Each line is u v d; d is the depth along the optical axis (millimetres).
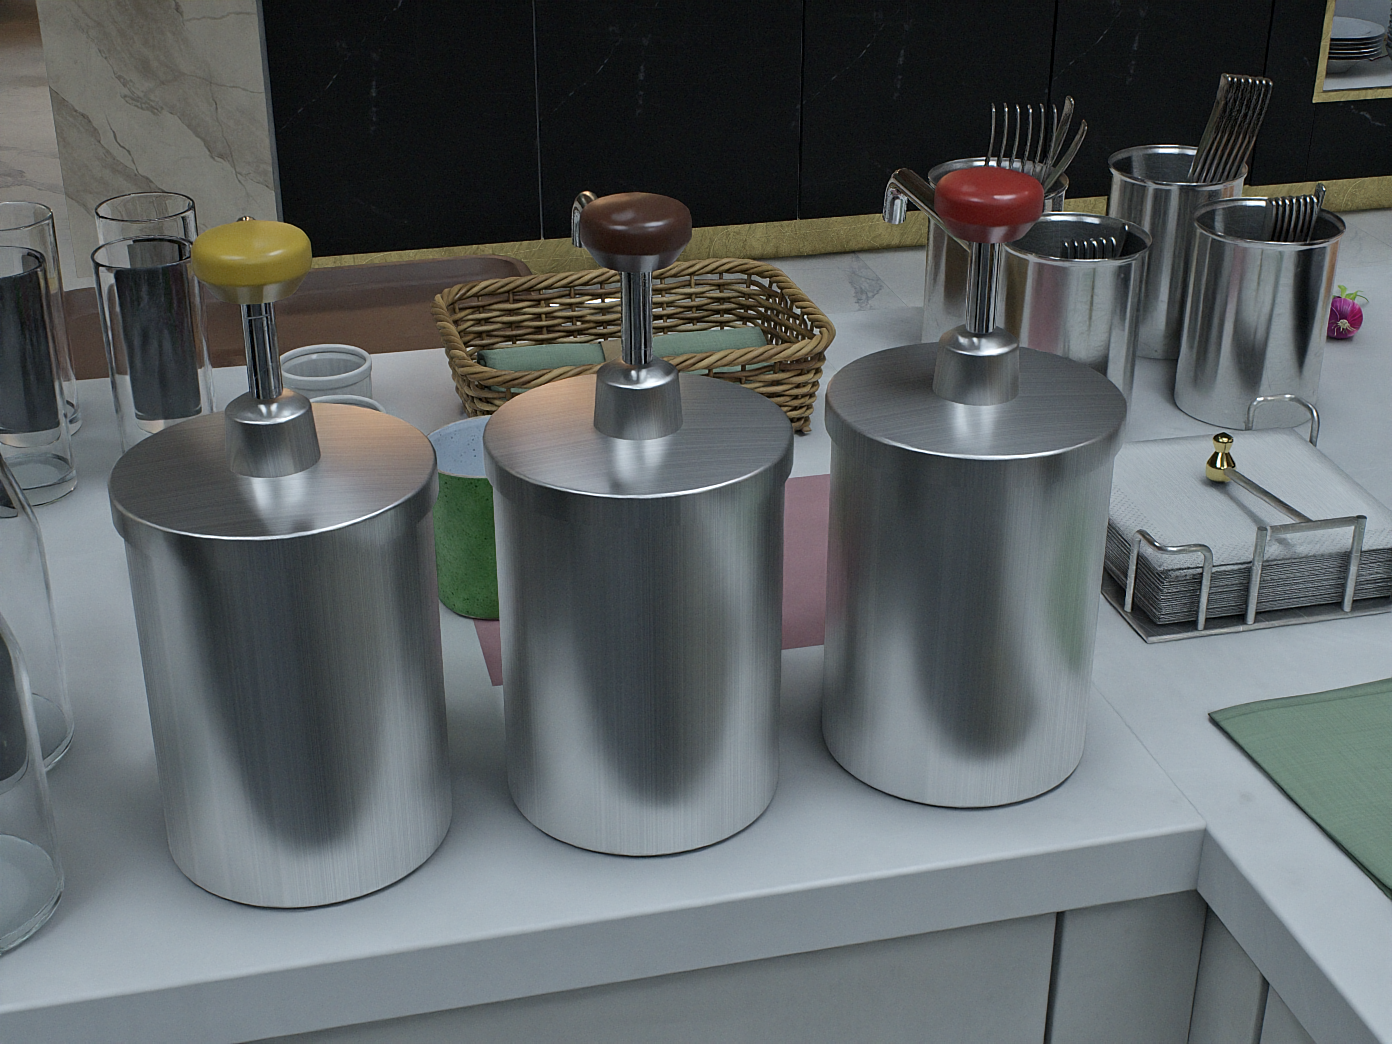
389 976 853
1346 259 4403
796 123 4221
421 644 856
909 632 902
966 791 932
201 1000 834
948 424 877
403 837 879
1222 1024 981
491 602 1095
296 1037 882
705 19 4074
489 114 4052
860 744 948
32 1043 823
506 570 876
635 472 833
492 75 4018
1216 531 1118
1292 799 946
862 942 910
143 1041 837
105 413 1365
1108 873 927
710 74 4128
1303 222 1301
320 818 849
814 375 1308
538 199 4157
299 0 3862
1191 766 972
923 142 4311
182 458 844
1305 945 850
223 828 854
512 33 3990
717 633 861
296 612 803
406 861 885
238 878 864
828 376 1425
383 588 822
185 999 832
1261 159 4531
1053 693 922
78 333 1679
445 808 910
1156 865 932
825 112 4226
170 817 881
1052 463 856
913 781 936
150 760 977
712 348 1369
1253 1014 948
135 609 842
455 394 1395
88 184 3919
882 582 900
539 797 911
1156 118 4421
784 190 4282
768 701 908
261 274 781
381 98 3984
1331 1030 834
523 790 922
